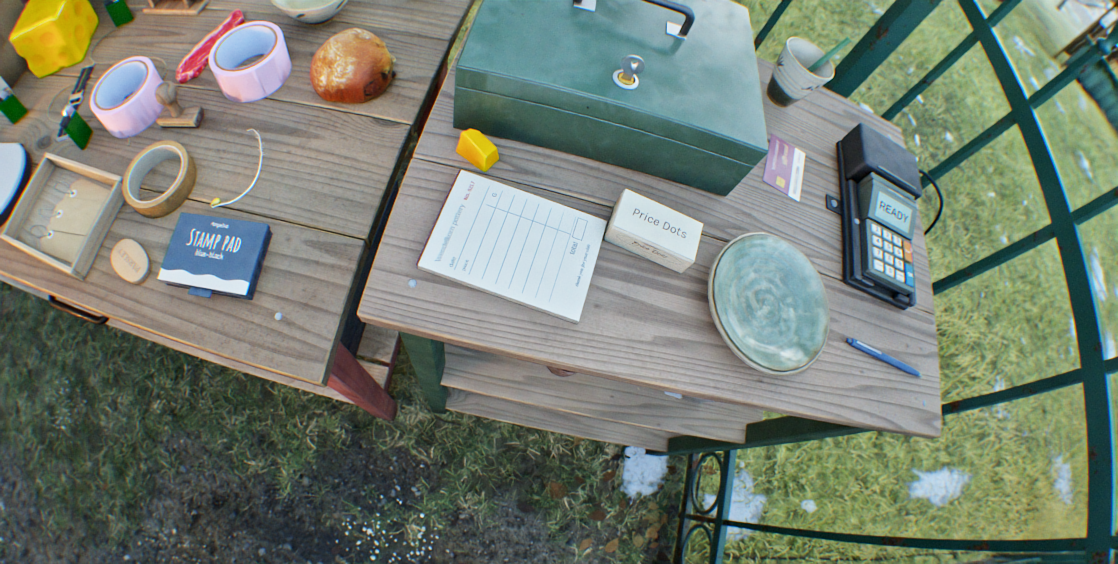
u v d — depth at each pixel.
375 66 0.500
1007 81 0.485
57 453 0.946
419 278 0.418
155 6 0.507
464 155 0.461
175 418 1.088
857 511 1.390
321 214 0.479
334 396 1.000
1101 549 0.258
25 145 0.411
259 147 0.486
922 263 0.567
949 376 1.685
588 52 0.423
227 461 1.093
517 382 0.809
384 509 1.153
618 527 1.259
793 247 0.480
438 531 1.164
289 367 0.425
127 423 1.043
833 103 0.629
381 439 1.208
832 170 0.576
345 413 1.208
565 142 0.472
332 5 0.509
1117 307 2.491
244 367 0.971
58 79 0.450
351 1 0.582
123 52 0.486
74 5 0.416
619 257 0.464
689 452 1.115
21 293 1.038
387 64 0.514
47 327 1.041
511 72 0.396
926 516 1.433
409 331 0.414
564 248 0.444
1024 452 1.652
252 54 0.521
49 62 0.429
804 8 2.250
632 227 0.443
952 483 1.524
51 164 0.405
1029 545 0.352
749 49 0.481
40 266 0.380
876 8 2.467
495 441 1.270
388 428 1.221
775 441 0.778
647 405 0.842
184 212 0.445
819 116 0.608
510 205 0.447
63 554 0.857
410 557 1.127
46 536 0.854
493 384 0.800
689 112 0.424
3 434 0.893
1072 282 0.375
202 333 0.413
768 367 0.429
